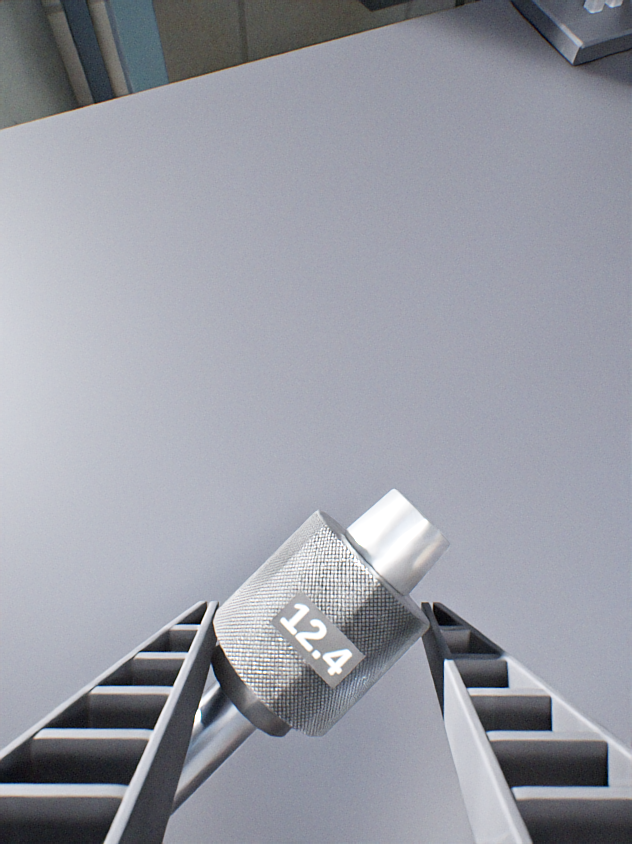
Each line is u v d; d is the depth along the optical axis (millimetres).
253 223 271
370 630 113
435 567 205
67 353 239
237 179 282
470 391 235
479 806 87
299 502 214
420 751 181
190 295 253
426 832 172
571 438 228
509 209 277
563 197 281
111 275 256
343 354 242
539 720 102
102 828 79
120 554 205
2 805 78
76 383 233
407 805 175
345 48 326
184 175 282
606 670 192
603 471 222
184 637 125
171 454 221
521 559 207
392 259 263
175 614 197
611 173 289
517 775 91
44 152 287
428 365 240
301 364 239
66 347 240
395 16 1445
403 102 308
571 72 321
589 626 198
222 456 221
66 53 1207
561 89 315
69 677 188
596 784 91
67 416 227
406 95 310
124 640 193
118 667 109
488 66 322
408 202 278
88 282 254
